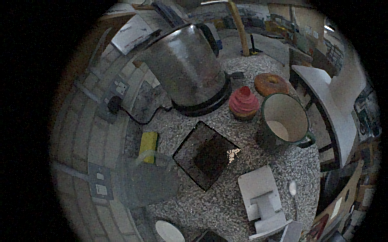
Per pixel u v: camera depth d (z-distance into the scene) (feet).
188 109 0.844
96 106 0.379
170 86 0.592
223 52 5.650
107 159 0.556
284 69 3.996
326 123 0.517
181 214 0.684
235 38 6.391
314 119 2.935
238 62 0.961
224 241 0.488
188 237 0.599
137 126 0.978
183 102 0.749
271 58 4.464
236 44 5.806
